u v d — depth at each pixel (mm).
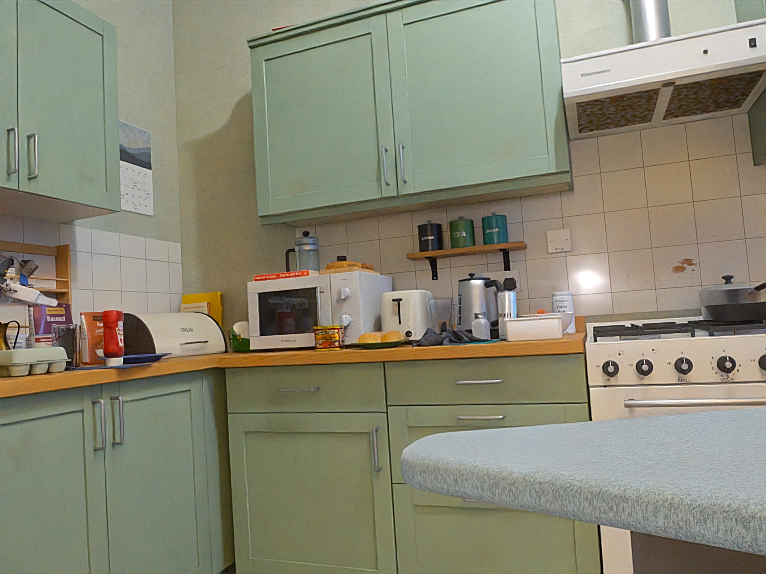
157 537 1741
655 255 2053
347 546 1829
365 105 2145
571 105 1803
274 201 2262
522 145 1933
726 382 1481
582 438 460
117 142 2055
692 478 331
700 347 1479
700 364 1478
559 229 2156
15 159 1634
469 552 1690
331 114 2195
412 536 1746
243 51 2726
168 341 2169
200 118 2802
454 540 1707
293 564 1887
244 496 1963
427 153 2052
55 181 1797
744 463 354
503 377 1665
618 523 333
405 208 2315
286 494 1914
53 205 1882
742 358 1444
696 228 2008
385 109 2107
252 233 2671
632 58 1682
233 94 2738
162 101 2772
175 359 1992
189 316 2381
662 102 1820
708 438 428
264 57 2303
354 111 2161
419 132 2066
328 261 2518
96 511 1532
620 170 2105
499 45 1973
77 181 1887
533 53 1930
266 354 1934
